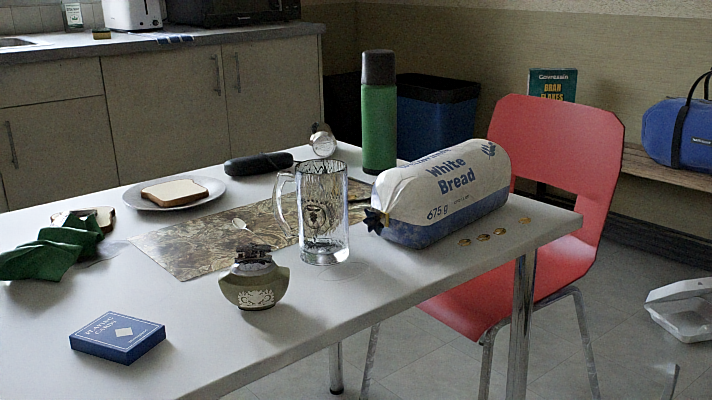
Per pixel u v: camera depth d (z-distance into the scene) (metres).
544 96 2.672
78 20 2.695
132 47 2.376
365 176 1.405
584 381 1.893
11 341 0.811
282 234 1.109
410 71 3.554
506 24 2.998
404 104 3.104
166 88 2.541
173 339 0.807
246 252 0.851
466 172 1.079
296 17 2.988
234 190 1.334
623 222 2.651
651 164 2.371
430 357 2.020
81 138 2.380
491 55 3.105
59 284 0.953
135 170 2.544
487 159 1.132
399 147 3.222
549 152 1.689
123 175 2.518
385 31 3.632
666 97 2.338
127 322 0.811
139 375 0.738
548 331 2.149
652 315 2.193
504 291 1.507
